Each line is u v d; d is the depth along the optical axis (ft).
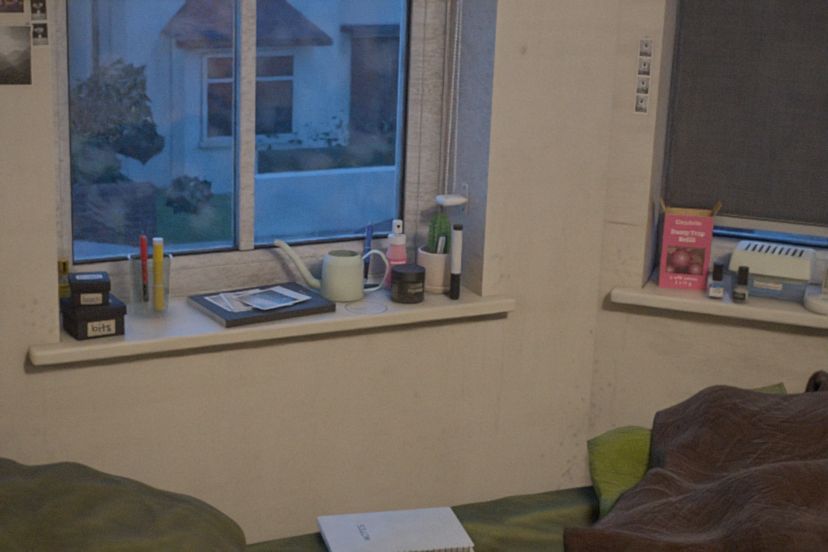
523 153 8.631
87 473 5.553
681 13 9.101
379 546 6.444
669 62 9.061
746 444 6.733
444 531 6.611
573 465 9.417
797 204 9.024
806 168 8.953
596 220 8.990
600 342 9.217
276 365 8.277
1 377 7.587
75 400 7.800
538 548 6.634
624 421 9.302
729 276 9.372
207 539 5.344
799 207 9.025
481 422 9.008
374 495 8.801
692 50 8.975
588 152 8.832
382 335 8.532
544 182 8.749
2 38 7.133
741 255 8.883
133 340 7.727
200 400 8.125
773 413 6.821
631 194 8.921
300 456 8.503
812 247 9.288
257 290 8.507
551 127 8.669
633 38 8.681
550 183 8.770
